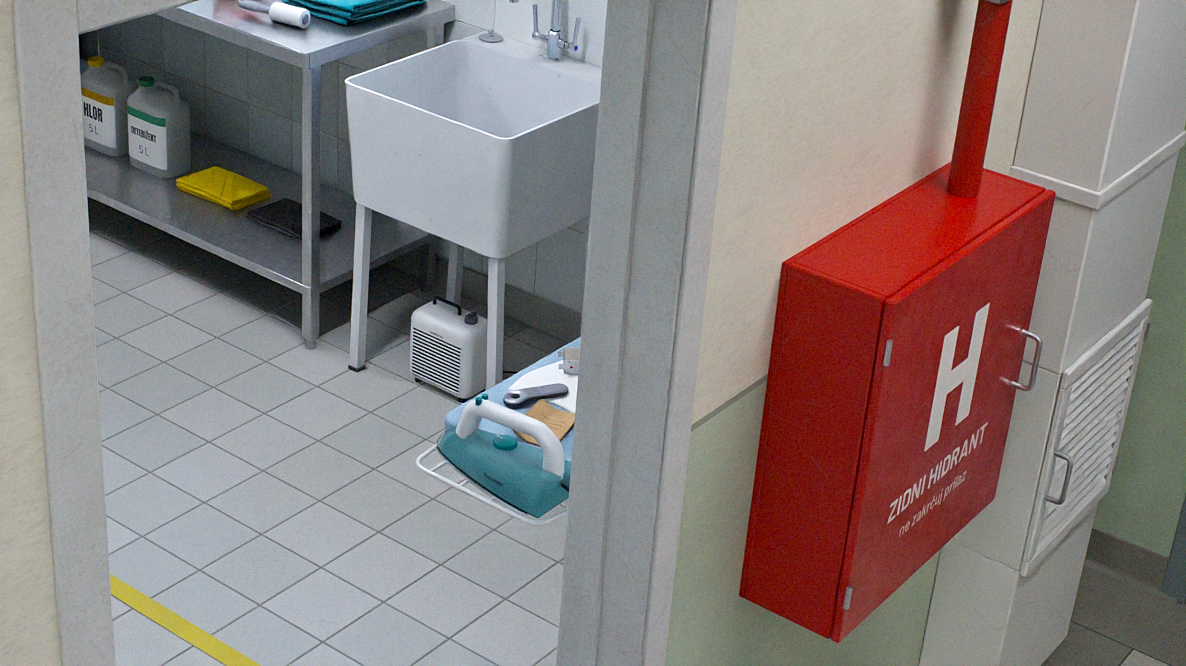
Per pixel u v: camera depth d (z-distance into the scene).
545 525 4.602
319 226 5.143
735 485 2.855
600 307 2.596
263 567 4.361
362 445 4.868
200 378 5.112
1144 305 3.721
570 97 4.985
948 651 3.827
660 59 2.390
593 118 4.811
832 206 2.809
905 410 2.811
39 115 1.509
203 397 5.024
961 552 3.724
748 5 2.404
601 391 2.631
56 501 1.670
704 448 2.725
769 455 2.867
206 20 5.047
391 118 4.743
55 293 1.587
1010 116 3.287
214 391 5.056
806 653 3.338
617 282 2.545
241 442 4.837
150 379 5.088
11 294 1.556
